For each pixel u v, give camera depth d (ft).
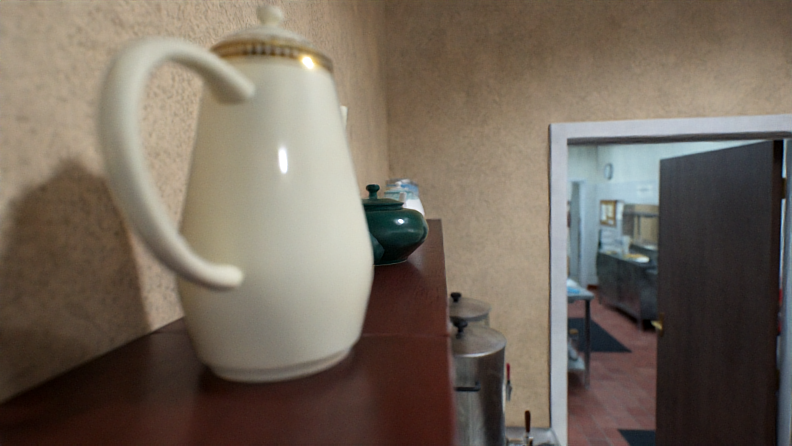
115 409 0.561
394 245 1.619
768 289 5.333
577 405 11.209
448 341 0.795
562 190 4.964
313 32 2.164
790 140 5.124
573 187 28.351
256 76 0.622
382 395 0.583
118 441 0.485
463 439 3.226
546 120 4.976
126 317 0.846
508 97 5.003
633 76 4.849
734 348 6.001
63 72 0.713
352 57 3.150
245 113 0.614
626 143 5.145
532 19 4.920
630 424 10.229
